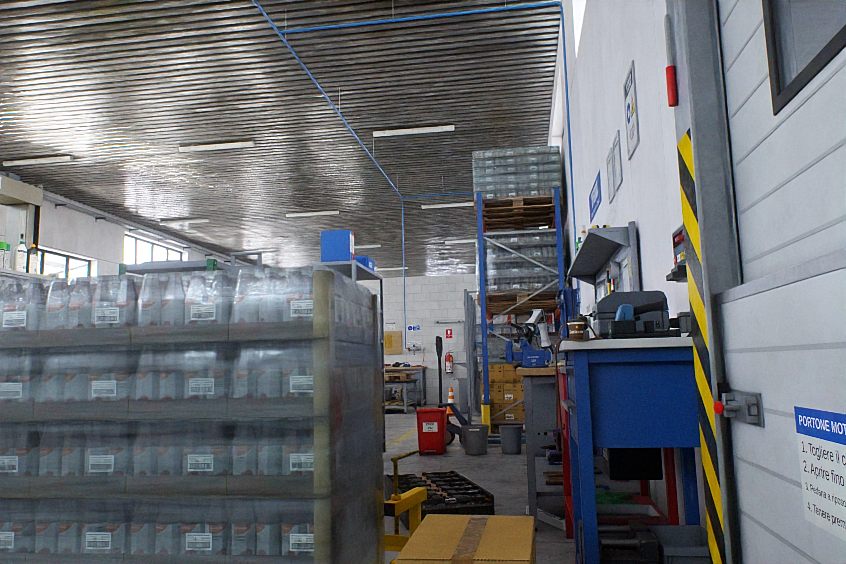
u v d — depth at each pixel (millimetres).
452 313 15290
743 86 1572
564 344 2161
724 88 1708
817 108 1195
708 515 1674
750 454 1462
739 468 1544
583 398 2158
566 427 2807
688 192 1725
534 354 3804
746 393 1455
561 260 8577
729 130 1684
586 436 2142
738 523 1564
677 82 1789
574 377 2188
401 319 15459
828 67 1146
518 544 1506
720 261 1683
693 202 1681
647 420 2163
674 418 2151
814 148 1214
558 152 8917
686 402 2152
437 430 6681
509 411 8578
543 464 4597
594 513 2108
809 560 1172
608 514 2985
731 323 1554
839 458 1038
